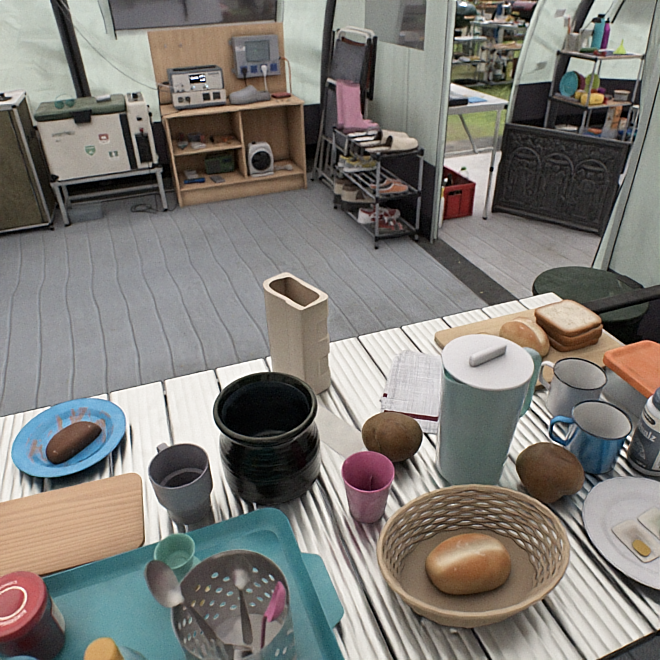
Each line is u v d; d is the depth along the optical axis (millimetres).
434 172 2943
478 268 2870
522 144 3190
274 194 3894
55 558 703
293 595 661
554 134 3041
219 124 3891
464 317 1180
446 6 2500
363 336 1130
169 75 3377
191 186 3709
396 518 680
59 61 3526
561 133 3014
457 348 742
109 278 2888
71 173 3339
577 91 4284
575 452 807
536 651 598
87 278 2896
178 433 906
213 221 3505
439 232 3265
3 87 3503
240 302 2639
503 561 647
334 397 972
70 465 833
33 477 832
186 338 2393
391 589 667
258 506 779
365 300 2623
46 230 3476
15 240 3356
